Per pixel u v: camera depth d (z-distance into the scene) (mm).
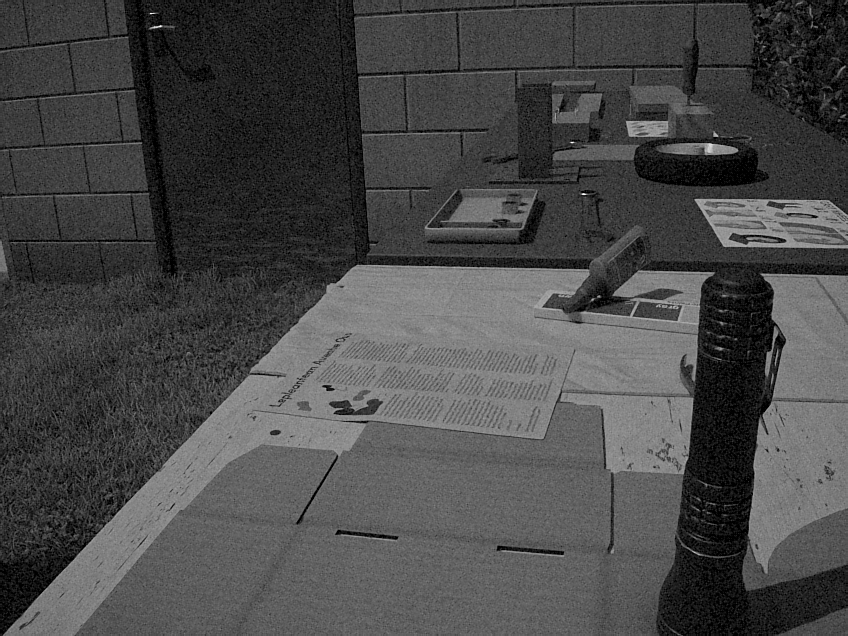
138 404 2194
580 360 602
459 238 928
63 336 2761
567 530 401
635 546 385
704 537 299
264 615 352
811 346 600
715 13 2497
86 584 379
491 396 550
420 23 2727
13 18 3073
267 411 550
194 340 2676
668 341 627
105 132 3146
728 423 280
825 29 1876
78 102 3129
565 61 2661
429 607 353
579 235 912
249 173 3078
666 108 1881
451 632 337
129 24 2969
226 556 394
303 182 3039
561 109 2168
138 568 386
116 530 423
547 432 498
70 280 3428
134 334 2718
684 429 496
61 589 376
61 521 1659
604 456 472
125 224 3265
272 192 3082
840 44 1712
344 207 3035
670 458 465
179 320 2843
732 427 280
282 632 341
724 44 2522
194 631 343
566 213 1044
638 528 398
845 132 1541
